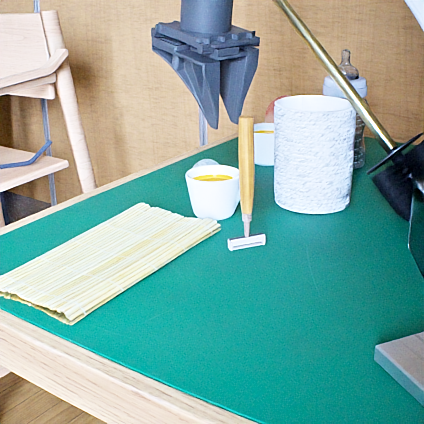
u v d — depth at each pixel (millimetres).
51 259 672
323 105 824
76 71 1971
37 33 1429
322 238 724
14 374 1691
